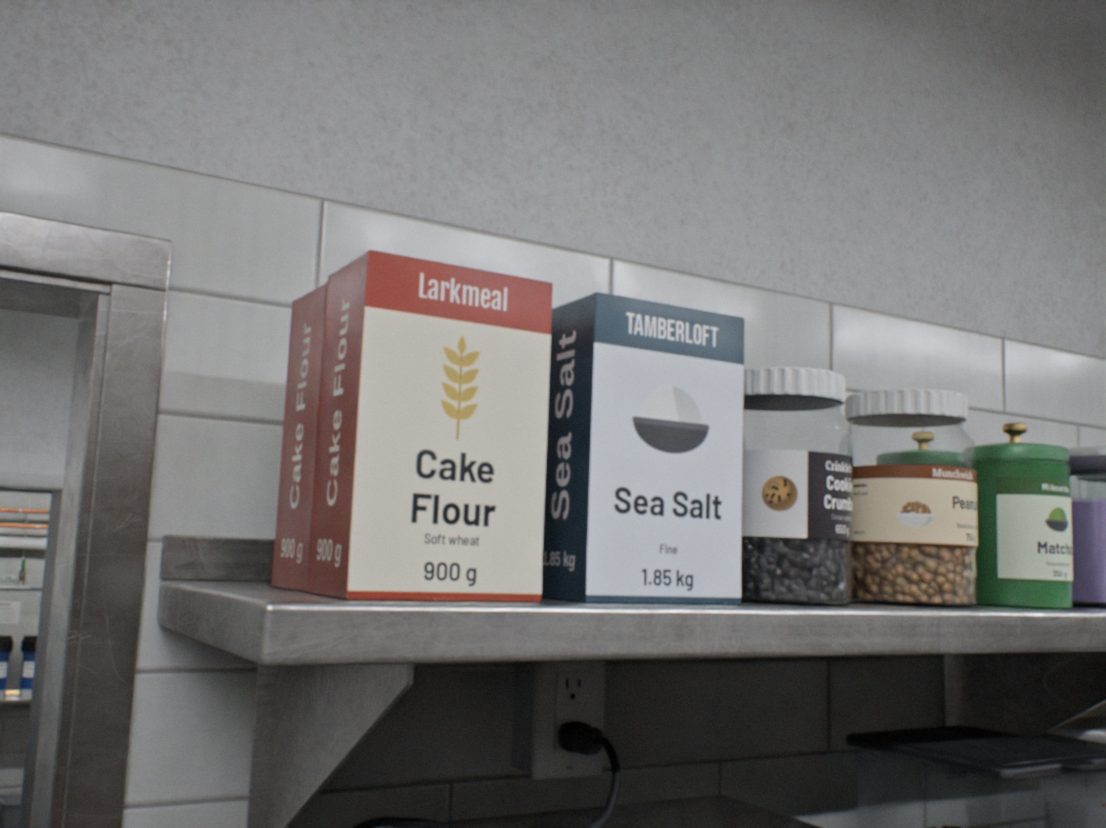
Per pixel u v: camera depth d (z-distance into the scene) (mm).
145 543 828
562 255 1054
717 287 1150
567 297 1053
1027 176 1438
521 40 1053
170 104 876
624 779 1035
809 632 774
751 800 1110
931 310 1318
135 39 867
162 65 876
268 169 913
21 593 6331
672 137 1138
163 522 844
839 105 1269
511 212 1029
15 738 6262
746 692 1119
